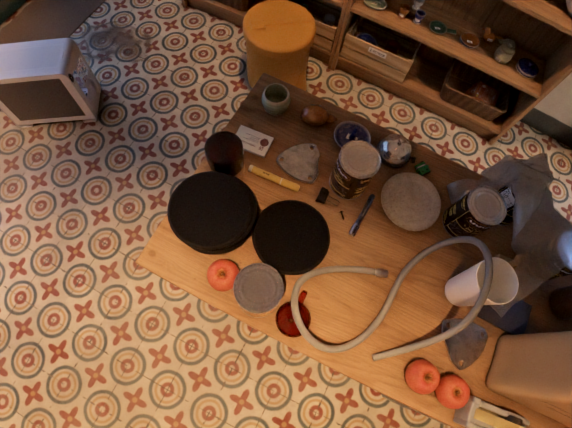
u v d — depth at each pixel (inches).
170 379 58.05
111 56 80.01
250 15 66.72
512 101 76.36
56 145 71.14
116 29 83.00
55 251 63.71
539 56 67.02
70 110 69.26
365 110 79.99
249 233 29.12
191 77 79.48
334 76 82.69
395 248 31.06
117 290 62.33
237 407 57.41
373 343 28.14
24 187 67.45
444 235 31.85
